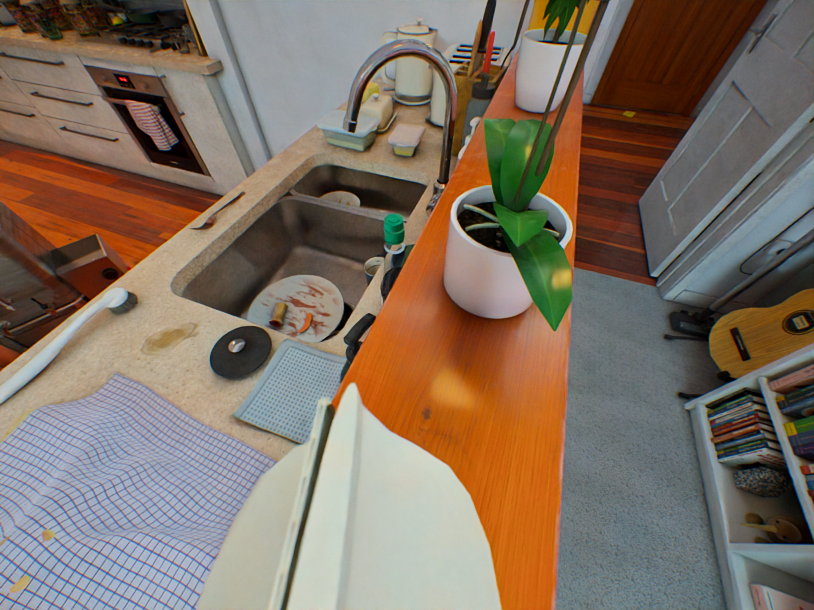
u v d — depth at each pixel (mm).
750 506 1091
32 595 278
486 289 287
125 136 2215
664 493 1185
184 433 463
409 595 52
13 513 350
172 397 499
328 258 1034
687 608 991
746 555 995
